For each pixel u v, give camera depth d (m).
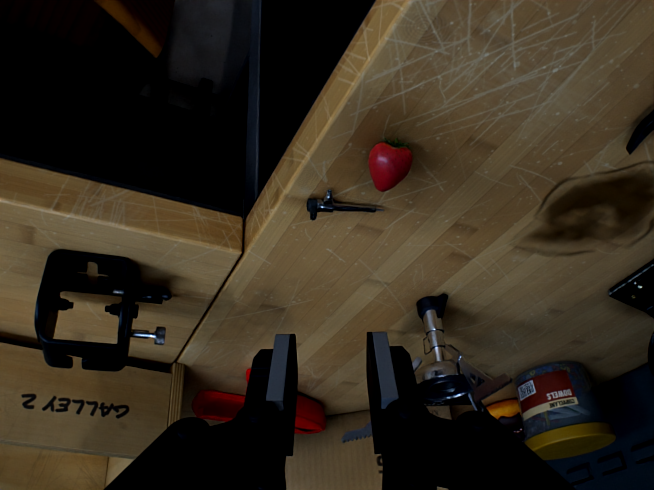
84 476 0.619
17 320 0.432
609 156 0.319
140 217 0.353
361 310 0.455
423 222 0.361
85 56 0.781
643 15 0.240
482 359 0.565
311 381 0.579
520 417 0.655
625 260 0.421
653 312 0.422
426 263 0.402
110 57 1.287
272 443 0.133
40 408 0.425
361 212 0.347
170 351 0.496
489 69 0.262
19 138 1.039
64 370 0.453
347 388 0.605
